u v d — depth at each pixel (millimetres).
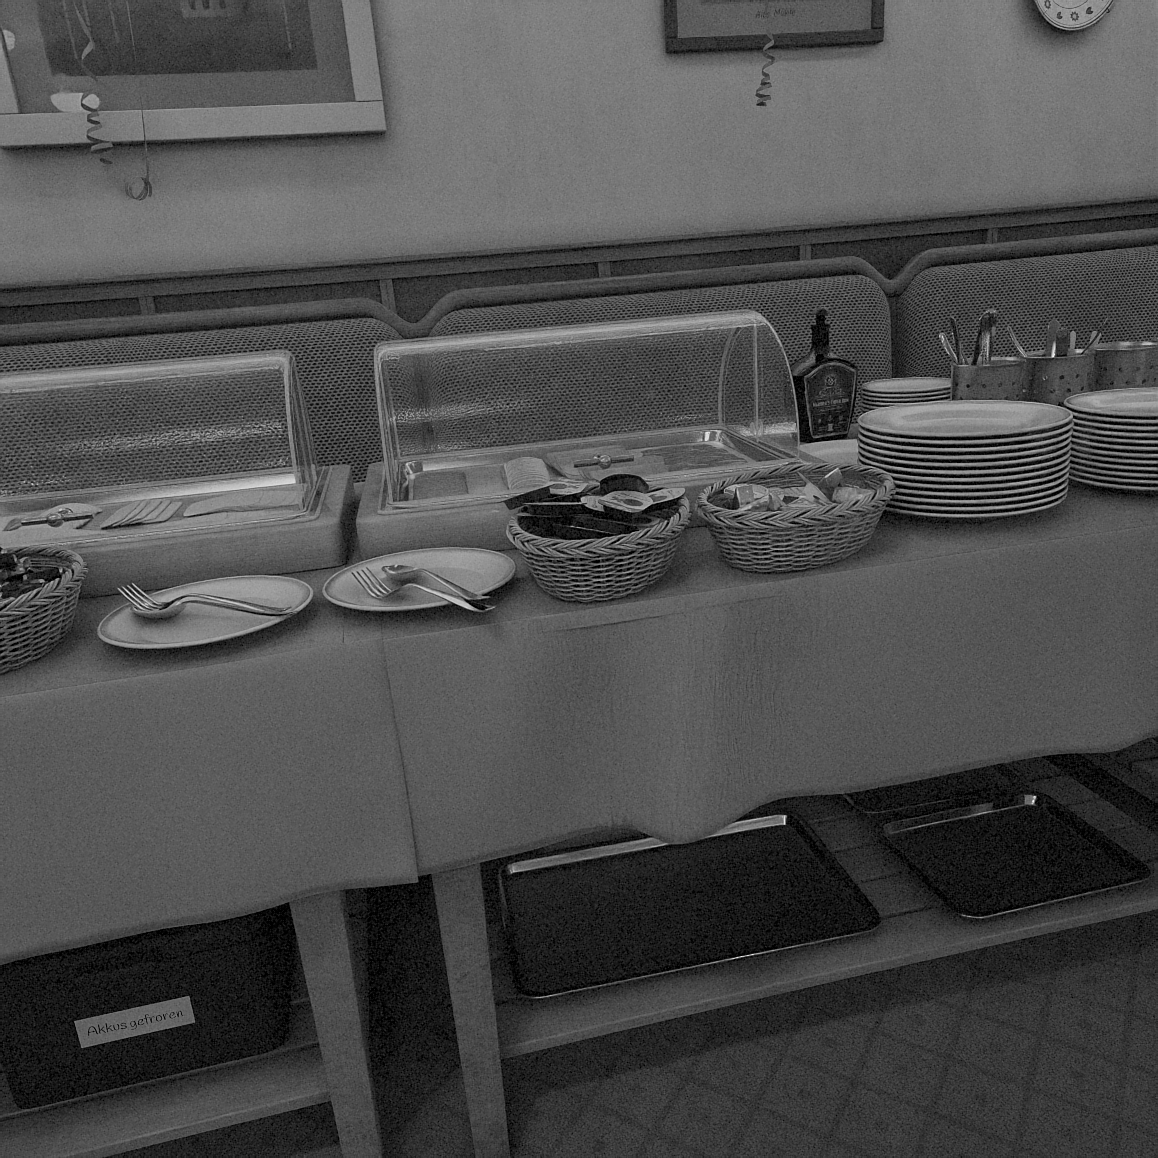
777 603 1001
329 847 967
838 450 1549
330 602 1038
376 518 1154
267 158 1998
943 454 1104
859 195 2292
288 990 1311
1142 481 1146
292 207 2034
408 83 2015
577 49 2067
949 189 2336
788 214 2267
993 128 2317
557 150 2116
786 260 2292
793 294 2166
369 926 1688
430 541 1161
